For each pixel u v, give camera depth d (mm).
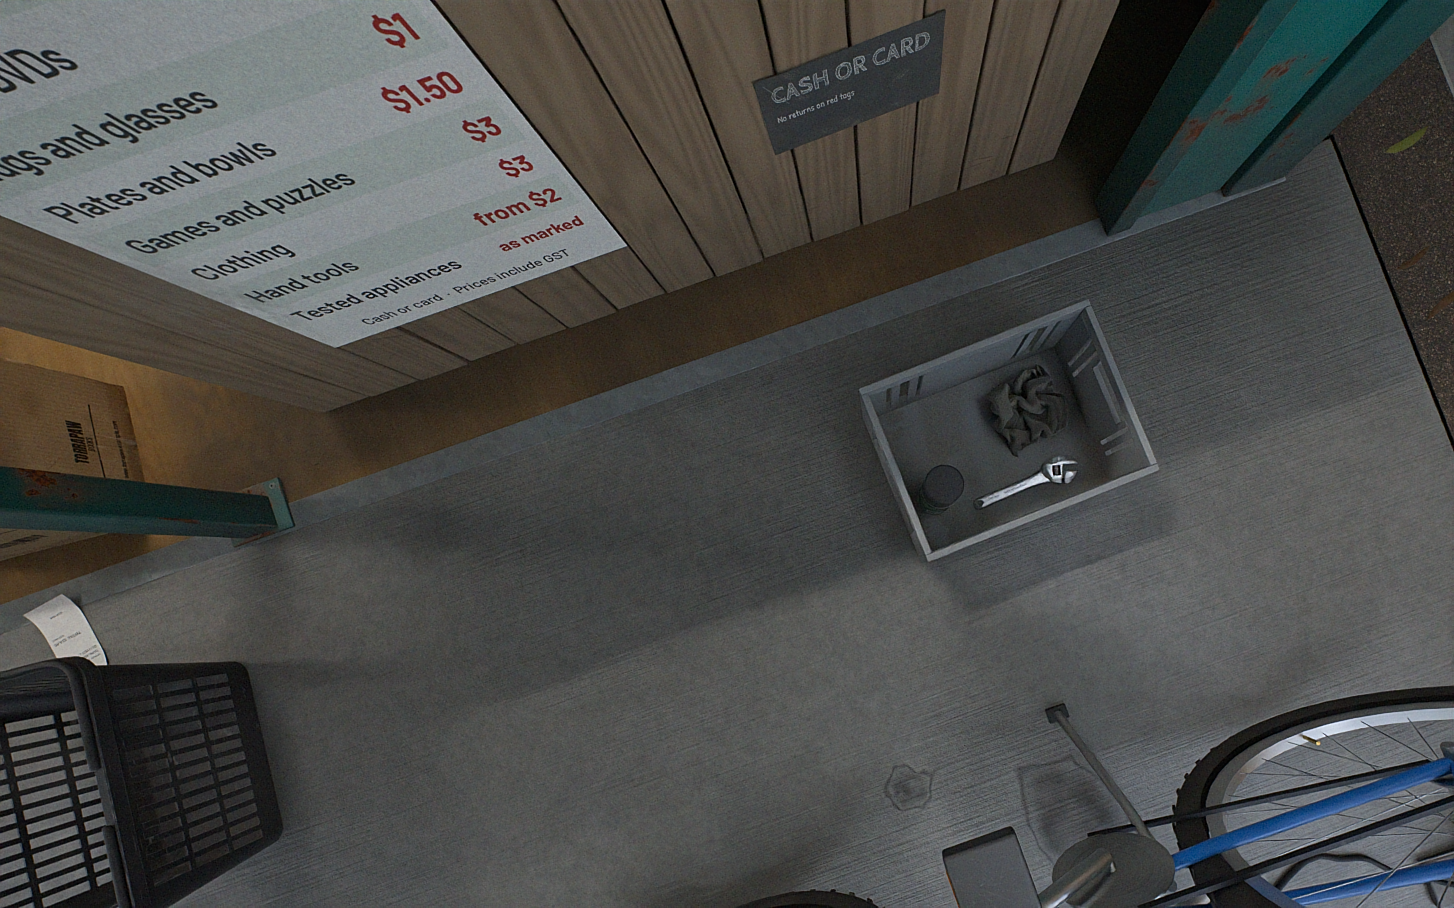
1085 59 824
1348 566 1013
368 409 1019
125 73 467
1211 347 1026
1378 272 1031
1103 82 1042
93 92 471
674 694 1004
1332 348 1026
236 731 996
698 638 1007
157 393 1020
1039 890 993
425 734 1000
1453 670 1007
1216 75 691
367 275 751
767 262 1029
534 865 993
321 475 1015
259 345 808
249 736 976
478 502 1014
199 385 1020
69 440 931
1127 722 1003
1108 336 1026
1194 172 937
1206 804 811
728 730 1002
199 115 513
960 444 1006
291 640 1005
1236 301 1029
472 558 1011
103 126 496
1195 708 1004
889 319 1025
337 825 995
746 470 1017
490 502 1014
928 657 1006
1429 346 1027
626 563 1011
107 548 1010
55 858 875
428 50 526
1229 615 1010
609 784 998
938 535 1001
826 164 850
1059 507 845
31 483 724
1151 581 1012
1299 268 1031
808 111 742
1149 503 1016
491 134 624
